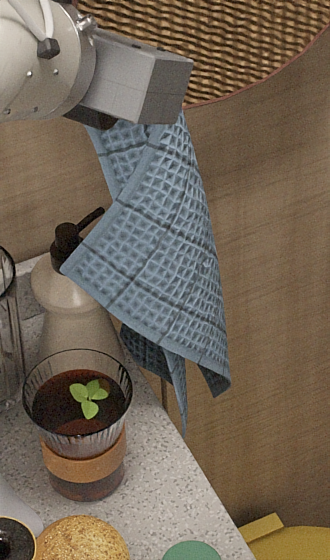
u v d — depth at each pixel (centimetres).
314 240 153.0
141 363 138.8
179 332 125.2
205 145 136.8
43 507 125.4
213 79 126.2
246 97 135.0
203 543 119.9
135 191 117.3
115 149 116.0
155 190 117.5
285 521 188.0
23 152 127.6
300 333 162.7
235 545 122.4
